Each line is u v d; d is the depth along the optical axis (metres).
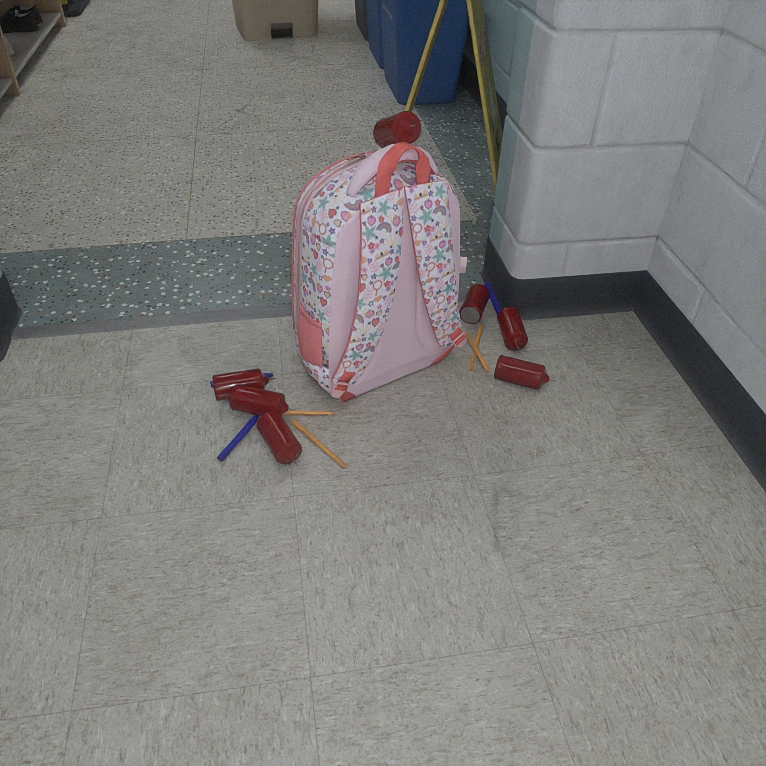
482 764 0.814
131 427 1.224
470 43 2.493
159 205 1.847
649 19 1.106
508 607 0.971
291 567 1.015
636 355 1.401
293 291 1.232
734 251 1.169
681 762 0.817
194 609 0.960
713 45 1.152
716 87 1.168
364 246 1.053
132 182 1.949
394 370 1.301
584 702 0.871
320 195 1.072
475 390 1.313
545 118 1.198
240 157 2.085
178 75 2.649
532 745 0.831
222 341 1.412
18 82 2.579
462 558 1.031
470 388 1.317
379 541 1.052
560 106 1.182
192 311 1.488
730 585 1.002
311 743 0.829
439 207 1.092
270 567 1.014
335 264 1.074
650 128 1.238
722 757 0.821
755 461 1.161
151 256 1.653
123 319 1.458
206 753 0.817
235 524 1.071
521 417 1.260
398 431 1.228
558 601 0.979
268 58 2.822
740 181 1.134
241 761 0.811
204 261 1.639
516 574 1.012
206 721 0.846
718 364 1.238
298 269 1.163
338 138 2.205
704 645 0.931
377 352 1.242
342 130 2.255
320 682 0.886
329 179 1.084
